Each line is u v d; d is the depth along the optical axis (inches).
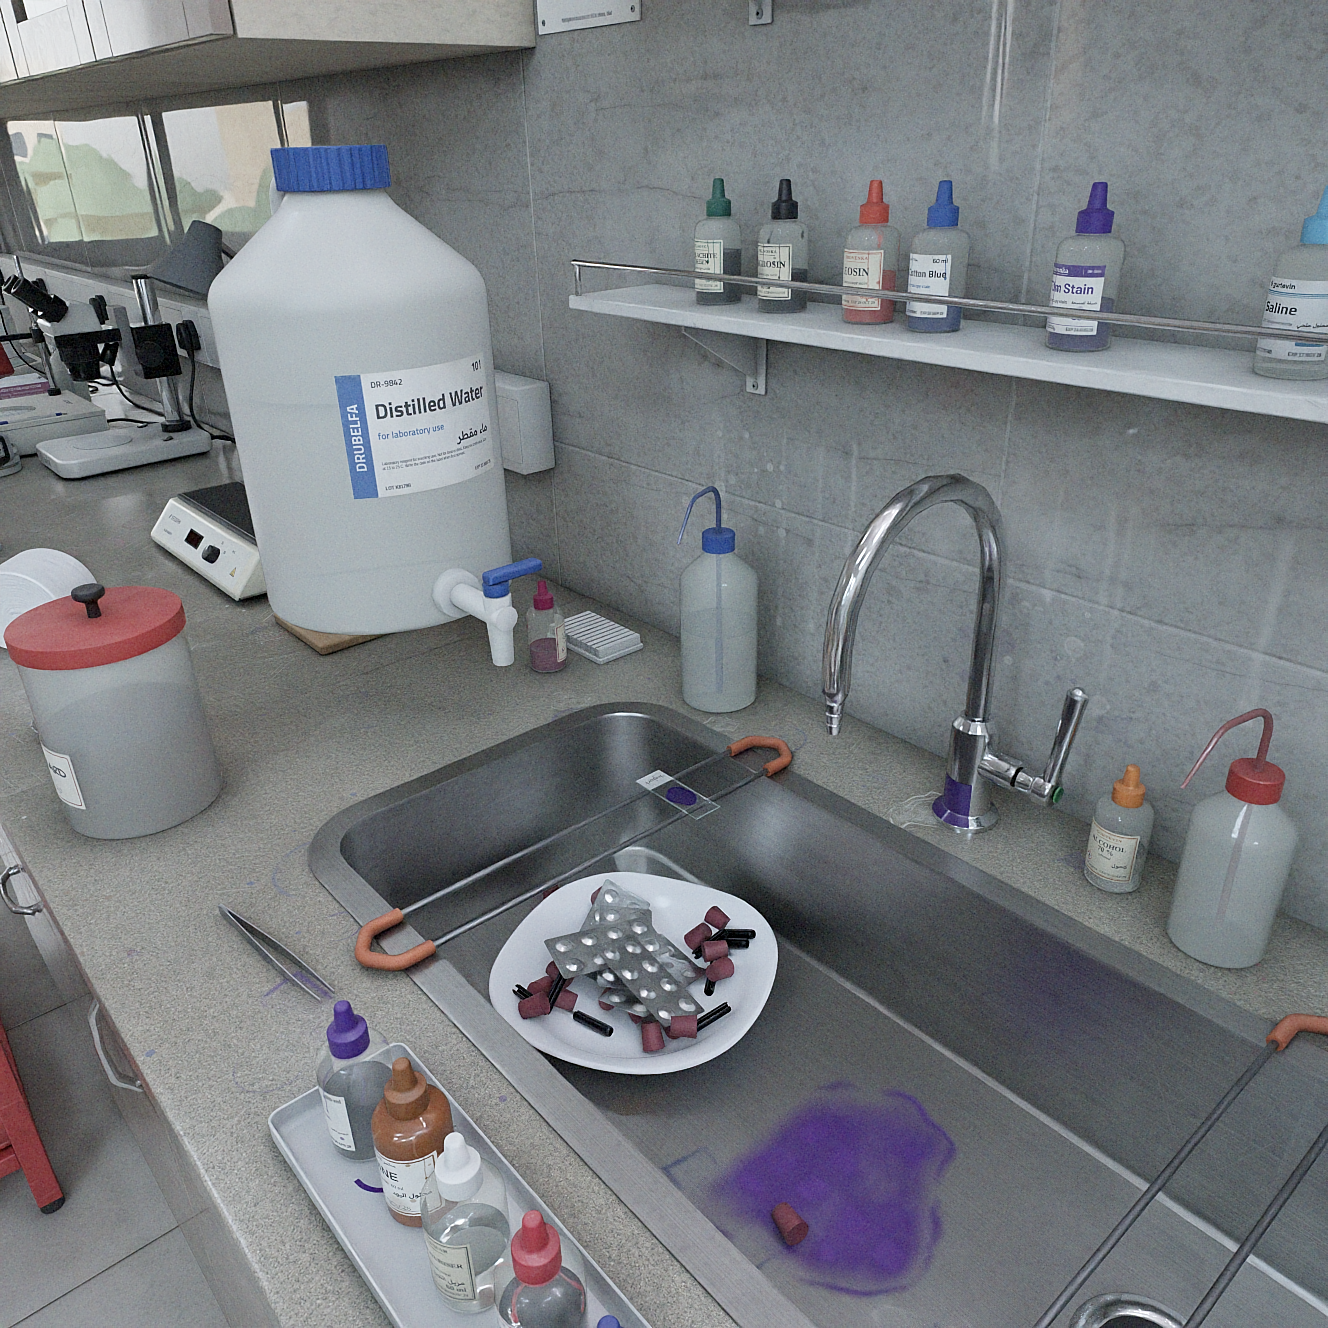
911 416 33.70
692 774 39.13
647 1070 30.86
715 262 34.43
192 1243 53.14
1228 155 24.74
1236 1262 20.01
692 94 36.43
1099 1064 28.70
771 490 39.46
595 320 44.18
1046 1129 30.25
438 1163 19.14
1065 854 31.97
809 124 33.21
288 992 27.66
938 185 30.53
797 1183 28.87
